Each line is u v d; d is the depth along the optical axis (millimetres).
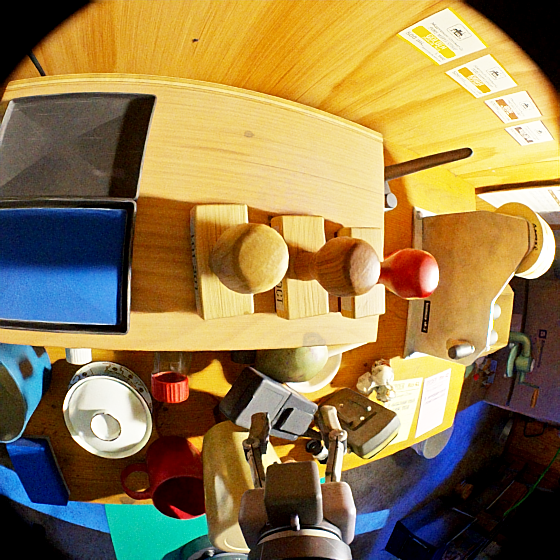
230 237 117
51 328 135
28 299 128
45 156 131
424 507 2261
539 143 338
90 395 278
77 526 1031
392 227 521
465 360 444
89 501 329
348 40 252
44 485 267
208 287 164
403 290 166
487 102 296
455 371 652
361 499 1839
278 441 458
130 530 478
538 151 366
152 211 168
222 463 277
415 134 466
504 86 243
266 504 102
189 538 538
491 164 498
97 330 147
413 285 159
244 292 126
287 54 294
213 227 162
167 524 515
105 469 344
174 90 163
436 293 514
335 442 178
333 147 215
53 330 134
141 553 486
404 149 528
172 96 163
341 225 222
